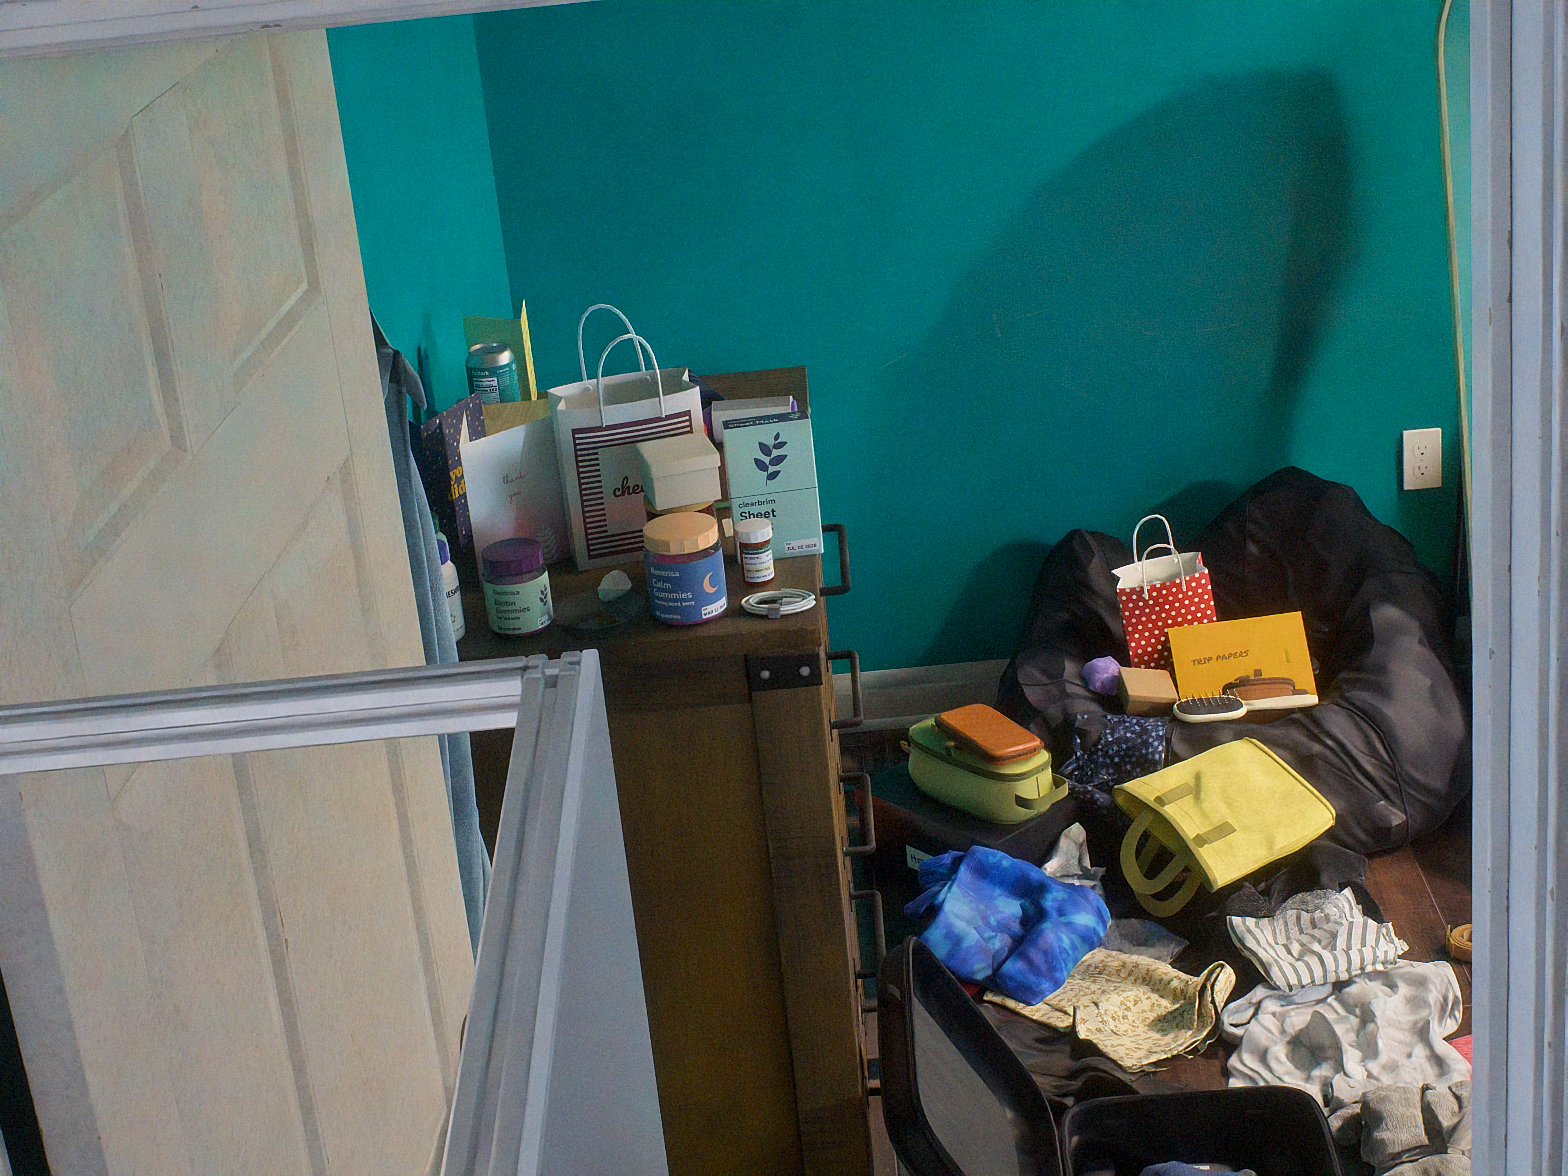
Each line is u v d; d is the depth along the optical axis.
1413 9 4.695
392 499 2.220
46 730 0.995
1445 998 4.081
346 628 2.078
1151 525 5.052
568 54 4.714
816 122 4.762
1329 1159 3.535
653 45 4.709
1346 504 4.750
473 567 3.274
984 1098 3.590
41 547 1.496
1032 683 4.726
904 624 5.123
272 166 1.952
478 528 3.183
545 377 4.934
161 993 1.659
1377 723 4.515
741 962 3.197
